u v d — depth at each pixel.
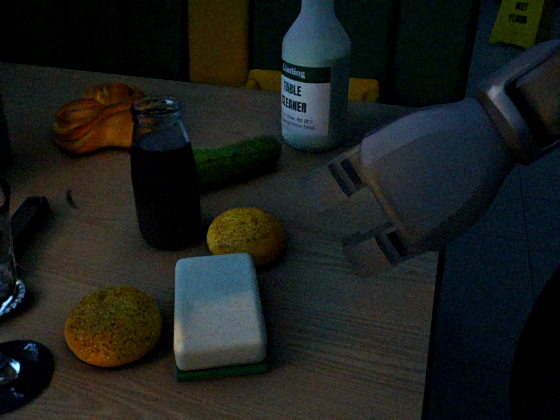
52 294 0.492
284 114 0.713
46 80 0.939
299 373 0.419
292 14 1.278
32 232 0.562
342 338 0.449
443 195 0.350
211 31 1.347
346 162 0.391
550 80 0.323
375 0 1.217
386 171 0.352
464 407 1.313
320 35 1.301
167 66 1.413
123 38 1.430
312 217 0.594
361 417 0.387
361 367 0.424
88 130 0.707
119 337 0.411
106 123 0.710
